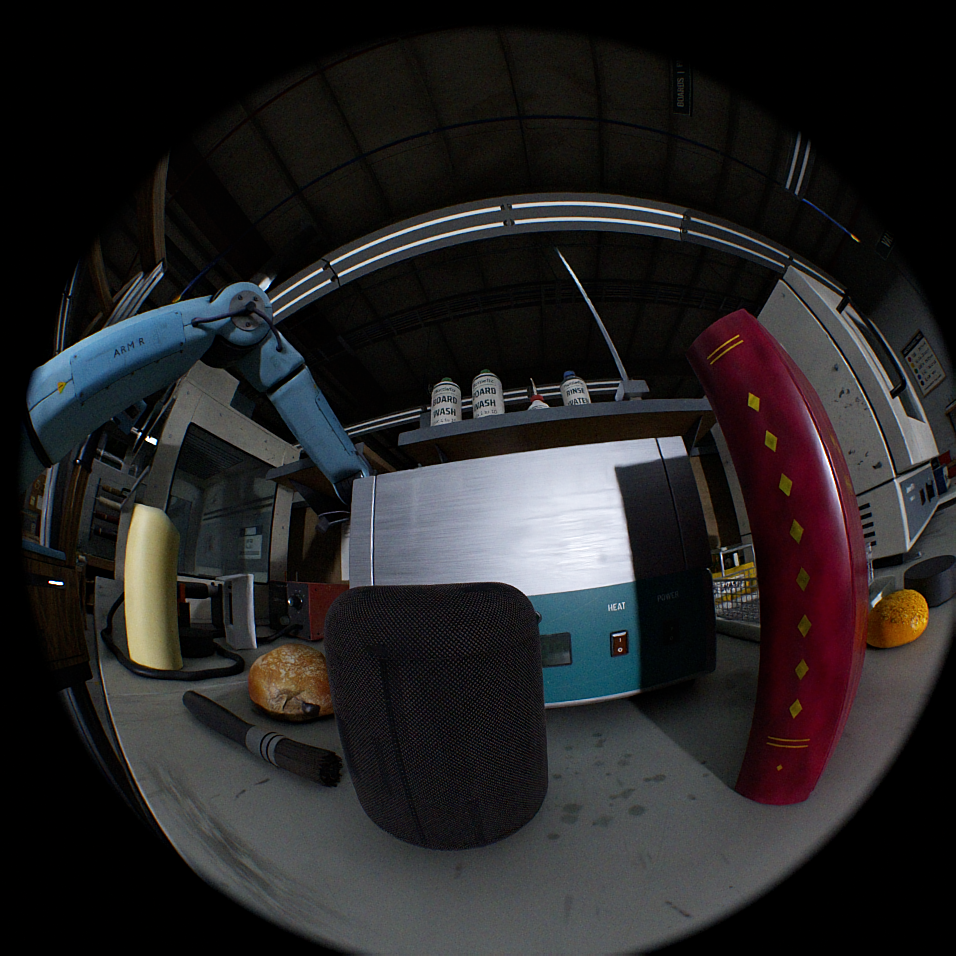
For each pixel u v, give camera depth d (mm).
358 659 70
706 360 87
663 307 2353
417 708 65
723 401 83
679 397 4144
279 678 144
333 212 1126
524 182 1151
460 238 1176
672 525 195
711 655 157
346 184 908
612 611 186
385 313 2408
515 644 86
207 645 201
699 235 892
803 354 230
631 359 3328
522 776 67
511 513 221
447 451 657
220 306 147
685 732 105
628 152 695
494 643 80
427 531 229
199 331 134
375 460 662
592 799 74
